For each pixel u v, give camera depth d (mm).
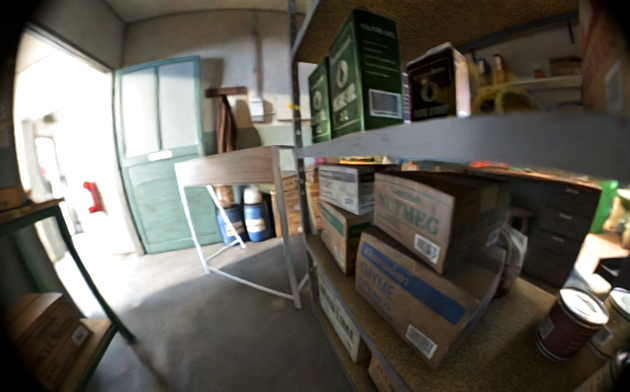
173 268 1216
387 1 244
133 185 1200
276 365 569
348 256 452
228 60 1384
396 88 274
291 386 480
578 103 405
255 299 969
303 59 526
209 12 1107
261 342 680
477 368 161
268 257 1451
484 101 161
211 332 697
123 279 944
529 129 57
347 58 277
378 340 269
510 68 879
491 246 215
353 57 257
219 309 862
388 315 295
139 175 1213
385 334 279
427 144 131
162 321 686
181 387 382
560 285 528
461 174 272
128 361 384
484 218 183
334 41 312
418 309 223
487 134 82
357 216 434
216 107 1485
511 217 944
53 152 1127
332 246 557
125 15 627
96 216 1121
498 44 875
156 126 1187
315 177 1834
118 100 919
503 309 248
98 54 563
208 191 1559
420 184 224
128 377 315
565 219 531
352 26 231
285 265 1332
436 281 193
